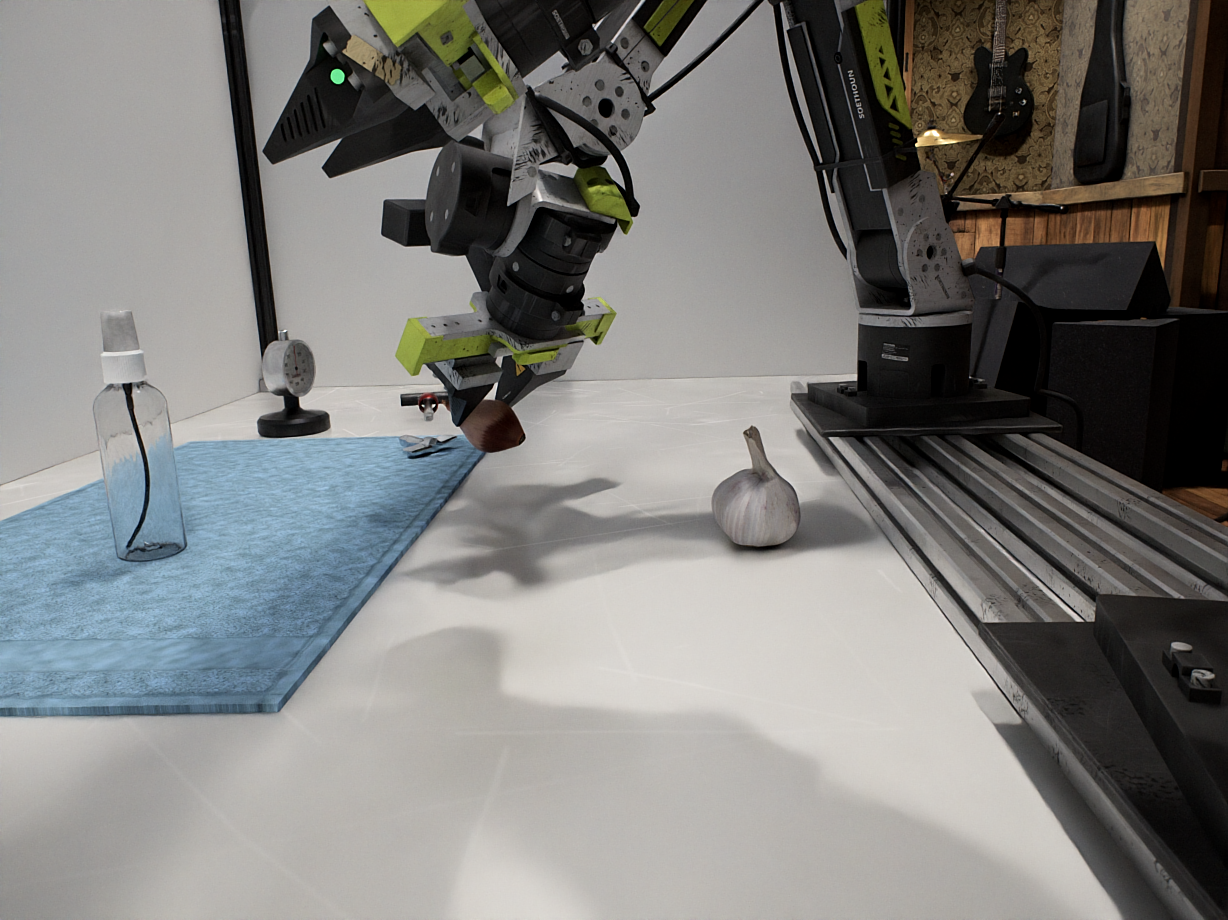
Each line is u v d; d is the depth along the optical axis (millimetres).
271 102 1233
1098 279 3117
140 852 291
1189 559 462
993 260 3437
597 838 291
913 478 594
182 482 759
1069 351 2947
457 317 622
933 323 747
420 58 351
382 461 812
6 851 294
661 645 430
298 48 1215
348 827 301
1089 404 2937
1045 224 4639
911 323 750
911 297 743
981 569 443
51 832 303
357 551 567
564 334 666
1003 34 4491
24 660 426
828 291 1250
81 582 528
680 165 1223
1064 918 251
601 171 610
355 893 270
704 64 1193
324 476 764
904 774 320
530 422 995
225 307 1192
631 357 1285
